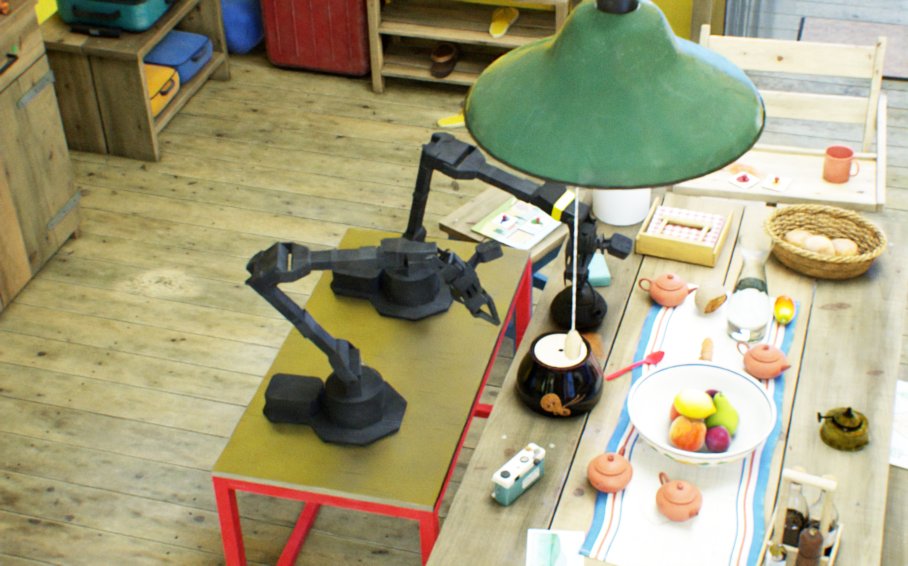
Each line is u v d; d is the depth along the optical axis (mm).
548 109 1484
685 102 1480
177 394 4336
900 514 3253
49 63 5253
